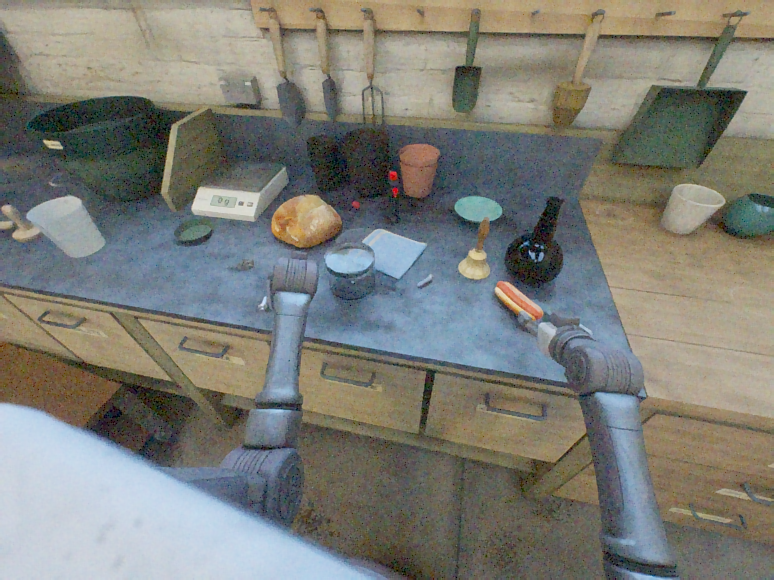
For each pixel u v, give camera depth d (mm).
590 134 981
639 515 365
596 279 849
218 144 1239
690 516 1052
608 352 447
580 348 462
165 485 91
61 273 893
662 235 975
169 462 1373
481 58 932
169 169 1051
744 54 815
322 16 927
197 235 1003
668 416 705
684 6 767
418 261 908
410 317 770
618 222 1024
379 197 1147
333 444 1415
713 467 815
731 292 811
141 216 1084
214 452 1399
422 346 713
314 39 986
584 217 1047
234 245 969
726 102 843
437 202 1119
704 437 731
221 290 840
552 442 900
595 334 729
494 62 932
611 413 413
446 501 1263
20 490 84
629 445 396
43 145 975
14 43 1192
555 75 923
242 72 1095
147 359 1101
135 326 952
